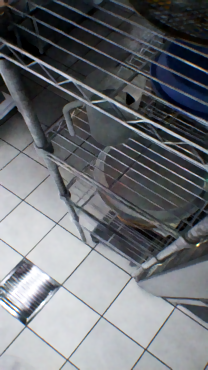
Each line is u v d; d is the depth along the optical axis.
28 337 1.719
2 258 1.906
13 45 0.363
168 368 1.649
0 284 1.841
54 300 1.799
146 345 1.696
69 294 1.812
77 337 1.717
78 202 2.059
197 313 1.538
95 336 1.718
